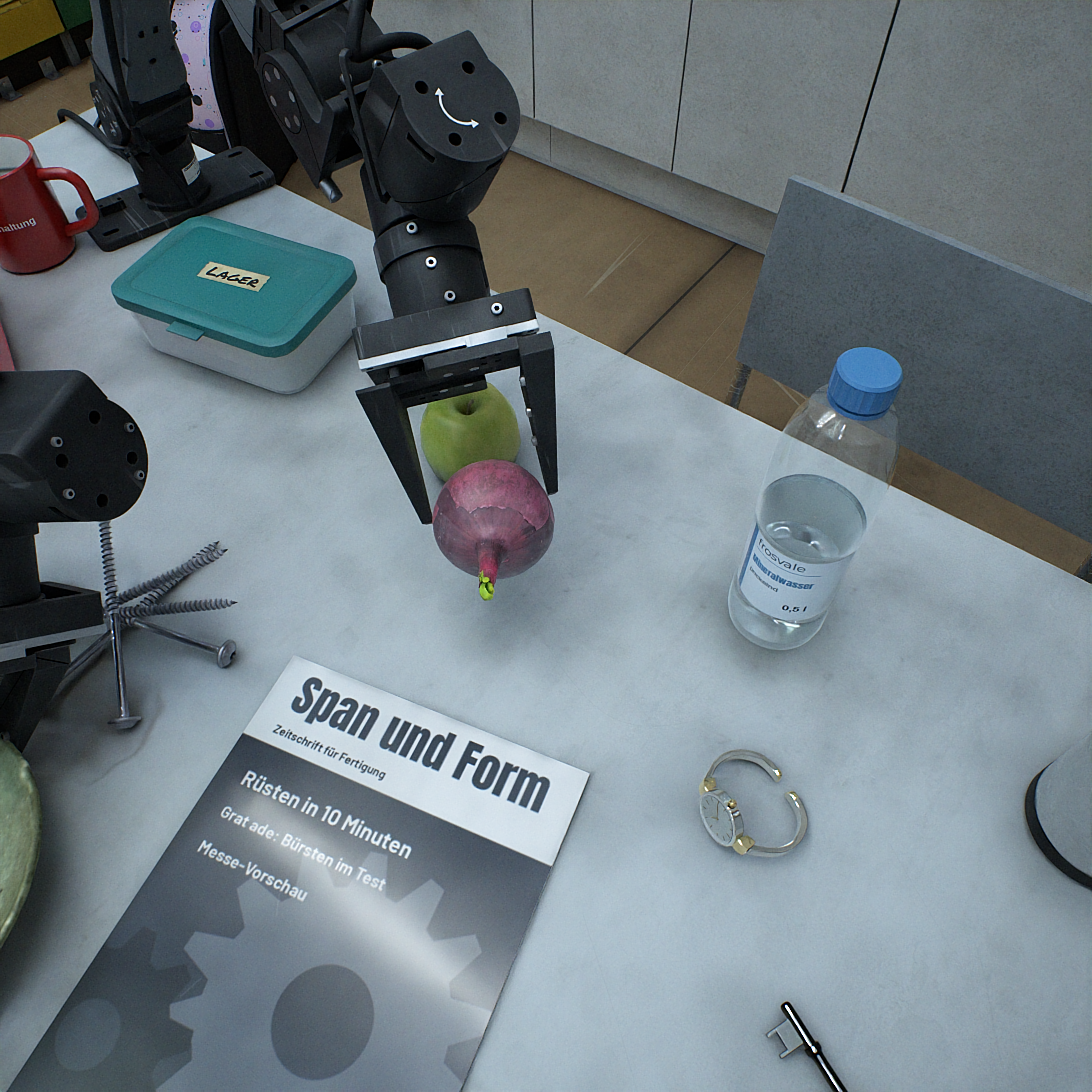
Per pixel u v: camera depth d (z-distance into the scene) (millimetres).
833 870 497
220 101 1868
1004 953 470
